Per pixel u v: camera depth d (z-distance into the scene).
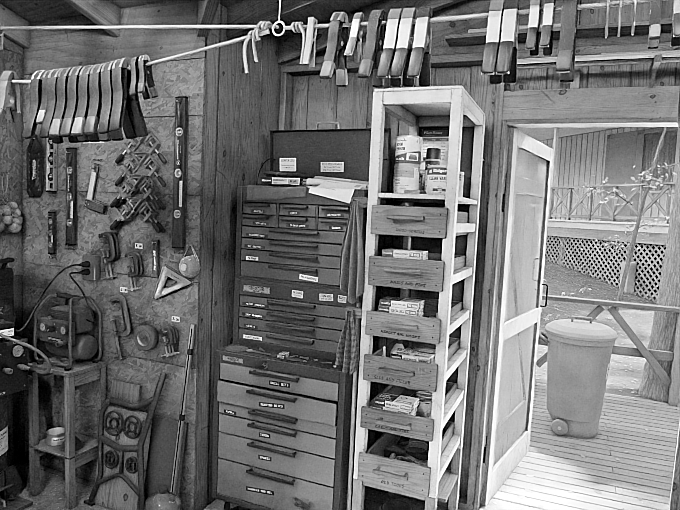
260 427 2.524
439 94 2.107
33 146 2.964
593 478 3.297
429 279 2.144
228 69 2.678
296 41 3.042
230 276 2.837
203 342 2.668
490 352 2.792
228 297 2.835
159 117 2.628
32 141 2.965
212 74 2.567
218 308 2.762
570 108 2.550
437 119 2.657
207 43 2.514
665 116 2.398
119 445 2.705
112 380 2.831
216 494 2.692
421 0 2.754
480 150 2.578
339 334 2.528
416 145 2.293
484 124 2.588
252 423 2.565
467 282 2.641
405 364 2.205
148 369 2.753
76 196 2.871
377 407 2.308
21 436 3.148
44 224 2.986
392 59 1.142
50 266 2.987
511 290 2.974
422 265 2.152
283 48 3.077
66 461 2.674
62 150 2.897
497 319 2.802
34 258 3.034
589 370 3.823
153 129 2.646
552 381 3.995
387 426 2.252
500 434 3.053
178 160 2.569
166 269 2.644
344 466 2.448
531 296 3.550
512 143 2.717
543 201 3.430
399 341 2.423
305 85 3.178
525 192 3.051
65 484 2.689
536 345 3.523
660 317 4.878
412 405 2.257
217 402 2.651
